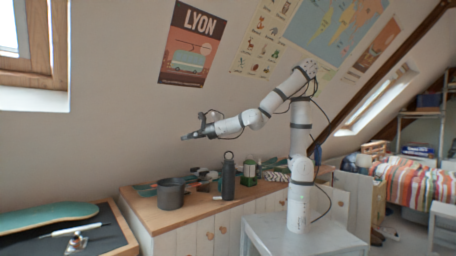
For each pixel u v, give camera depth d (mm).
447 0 1716
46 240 729
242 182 1304
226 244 1015
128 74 792
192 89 1009
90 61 694
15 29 684
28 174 868
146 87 870
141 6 662
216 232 965
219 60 972
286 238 782
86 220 870
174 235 813
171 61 845
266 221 910
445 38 2539
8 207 930
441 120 3830
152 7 679
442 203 1923
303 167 804
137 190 1146
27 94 756
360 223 1789
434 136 4112
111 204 1041
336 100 2092
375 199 2197
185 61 877
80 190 1086
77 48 651
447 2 1717
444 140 4005
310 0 1002
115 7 629
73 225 829
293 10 994
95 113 832
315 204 1483
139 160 1164
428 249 1770
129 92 845
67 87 850
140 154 1134
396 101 3554
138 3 652
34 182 909
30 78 768
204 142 1377
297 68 784
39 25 704
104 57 708
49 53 769
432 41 2361
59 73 803
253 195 1129
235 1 813
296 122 824
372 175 2613
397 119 4518
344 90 2020
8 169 809
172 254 812
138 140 1055
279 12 959
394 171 2538
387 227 2263
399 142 4526
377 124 4118
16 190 891
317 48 1301
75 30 618
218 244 978
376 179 2351
